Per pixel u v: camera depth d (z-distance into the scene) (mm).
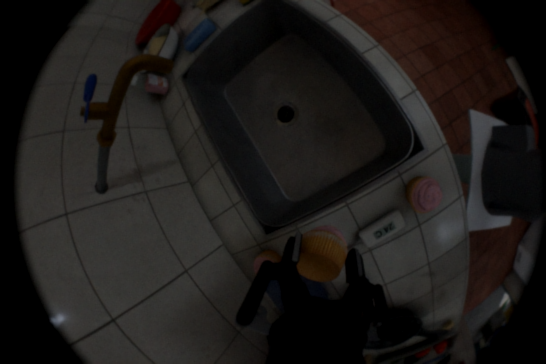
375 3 624
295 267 127
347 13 764
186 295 246
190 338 186
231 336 252
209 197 389
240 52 396
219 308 283
